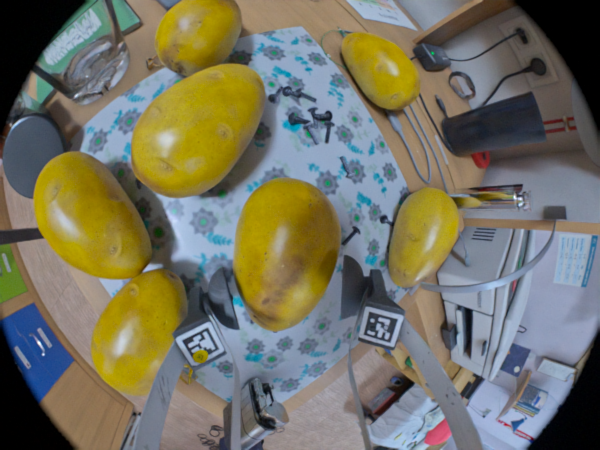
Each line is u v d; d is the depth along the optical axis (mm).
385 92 147
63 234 50
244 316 150
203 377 138
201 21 66
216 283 94
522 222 166
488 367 258
